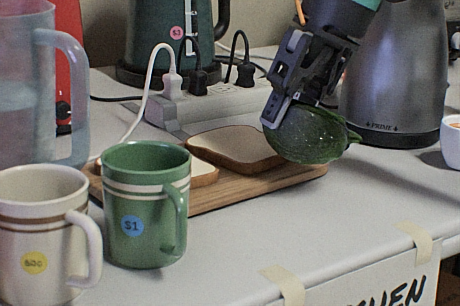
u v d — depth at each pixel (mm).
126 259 653
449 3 1372
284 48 733
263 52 1477
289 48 732
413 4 927
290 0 1607
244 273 661
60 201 561
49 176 626
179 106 1017
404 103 960
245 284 643
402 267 736
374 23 959
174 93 1023
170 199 637
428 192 852
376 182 873
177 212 608
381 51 956
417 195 843
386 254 722
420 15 940
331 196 828
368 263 708
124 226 641
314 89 831
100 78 1241
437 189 862
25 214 555
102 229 728
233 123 1052
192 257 683
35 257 570
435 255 766
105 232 669
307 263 683
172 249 629
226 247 705
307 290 657
